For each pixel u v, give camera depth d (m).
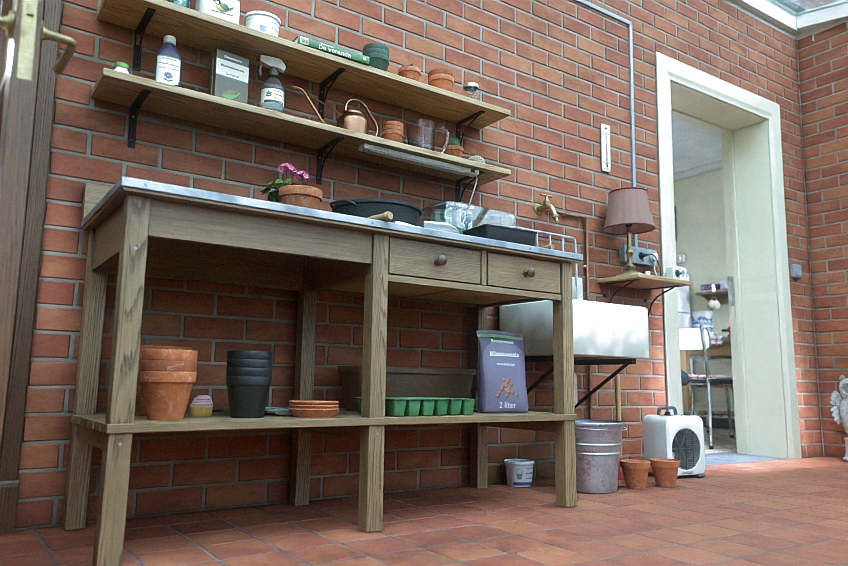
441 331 2.711
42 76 1.986
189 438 2.120
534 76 3.170
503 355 2.322
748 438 4.212
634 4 3.662
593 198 3.309
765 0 4.374
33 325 1.905
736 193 4.430
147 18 2.066
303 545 1.688
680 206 7.447
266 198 2.348
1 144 1.267
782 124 4.405
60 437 1.925
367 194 2.581
